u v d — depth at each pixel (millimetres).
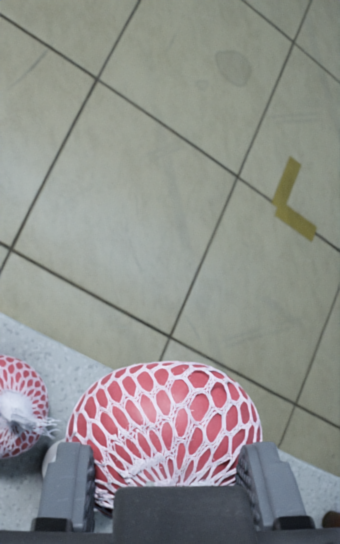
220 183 1749
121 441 247
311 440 1897
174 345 1681
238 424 255
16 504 549
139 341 1635
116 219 1607
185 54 1702
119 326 1610
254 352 1799
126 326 1619
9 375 499
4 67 1474
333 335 1936
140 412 248
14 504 548
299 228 1874
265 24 1828
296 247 1870
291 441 1861
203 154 1726
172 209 1680
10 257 1483
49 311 1526
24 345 555
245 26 1795
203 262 1724
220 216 1753
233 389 265
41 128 1517
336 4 1963
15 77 1486
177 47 1691
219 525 157
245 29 1795
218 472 253
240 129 1782
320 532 186
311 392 1895
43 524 194
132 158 1628
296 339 1869
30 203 1505
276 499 209
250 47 1802
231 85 1769
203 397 254
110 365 1598
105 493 255
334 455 1941
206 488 170
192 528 156
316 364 1904
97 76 1588
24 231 1498
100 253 1587
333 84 1947
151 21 1655
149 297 1648
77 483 215
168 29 1678
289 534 185
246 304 1787
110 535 184
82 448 233
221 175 1751
